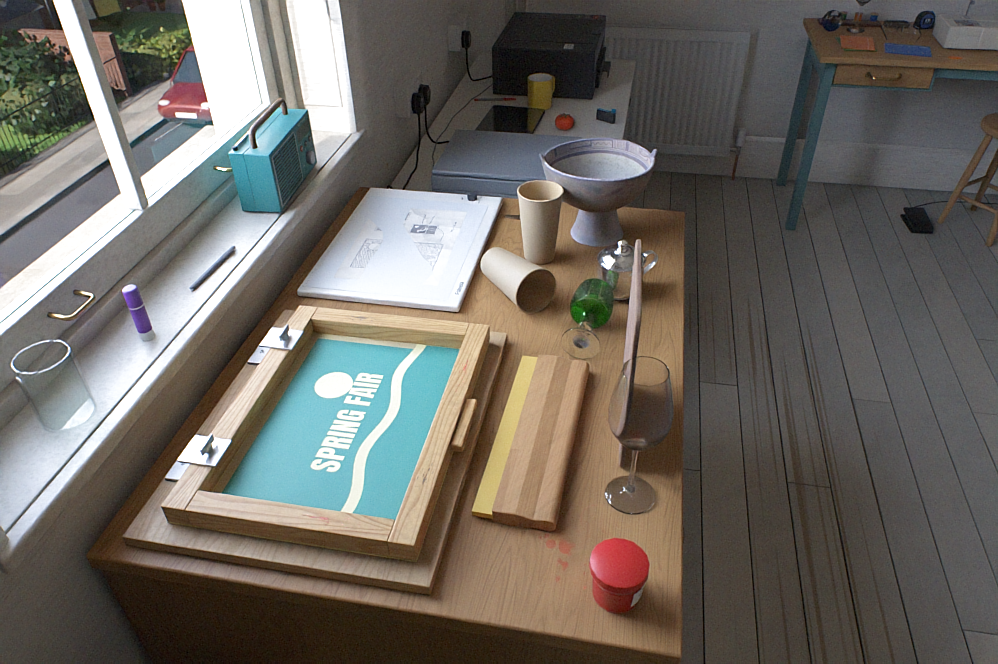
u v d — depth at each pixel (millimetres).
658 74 3417
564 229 1656
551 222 1479
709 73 3377
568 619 914
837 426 2345
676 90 3449
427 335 1289
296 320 1312
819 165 3604
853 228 3300
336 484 1058
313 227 1660
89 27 1138
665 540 1003
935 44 2919
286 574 970
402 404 1186
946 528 2034
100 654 1092
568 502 1056
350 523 965
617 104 2500
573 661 943
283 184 1496
